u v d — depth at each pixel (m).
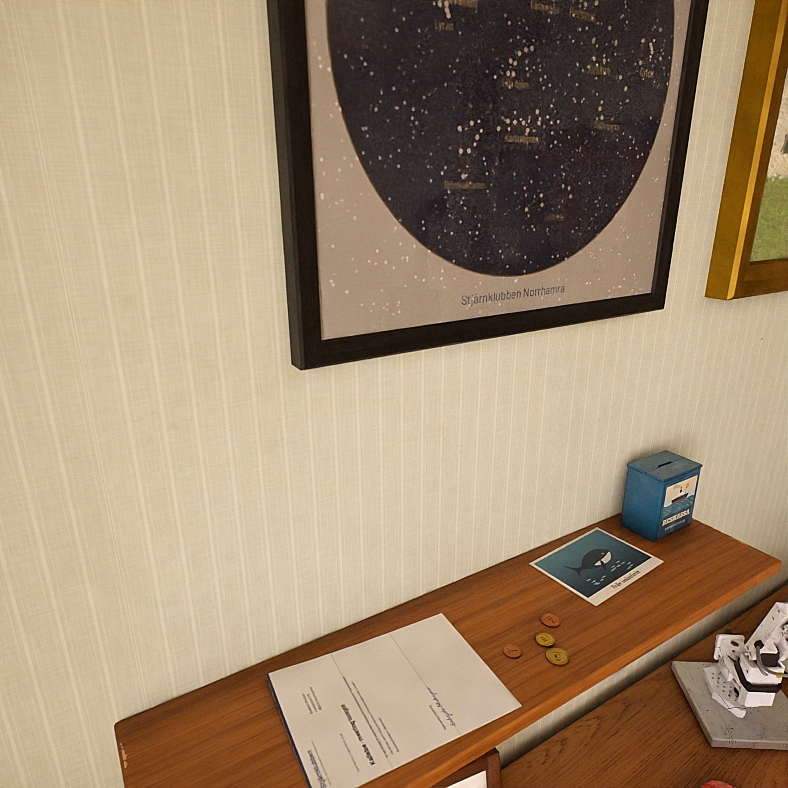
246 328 0.511
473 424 0.687
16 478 0.449
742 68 0.764
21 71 0.384
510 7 0.541
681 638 1.143
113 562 0.507
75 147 0.410
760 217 0.845
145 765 0.508
